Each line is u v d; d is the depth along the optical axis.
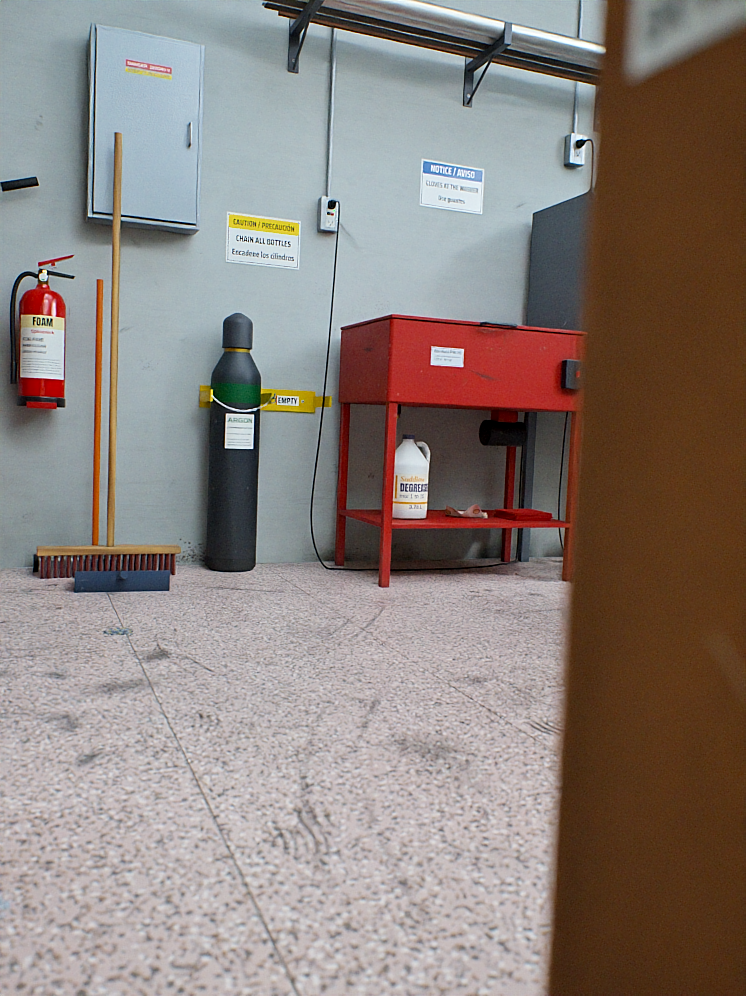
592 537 0.288
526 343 3.083
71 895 0.998
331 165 3.321
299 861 1.097
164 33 3.080
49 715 1.586
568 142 3.683
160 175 2.998
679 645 0.251
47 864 1.064
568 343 3.147
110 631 2.205
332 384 3.417
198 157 3.052
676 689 0.251
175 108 2.998
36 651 2.004
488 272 3.628
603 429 0.283
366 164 3.394
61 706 1.637
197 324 3.206
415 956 0.911
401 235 3.472
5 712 1.592
